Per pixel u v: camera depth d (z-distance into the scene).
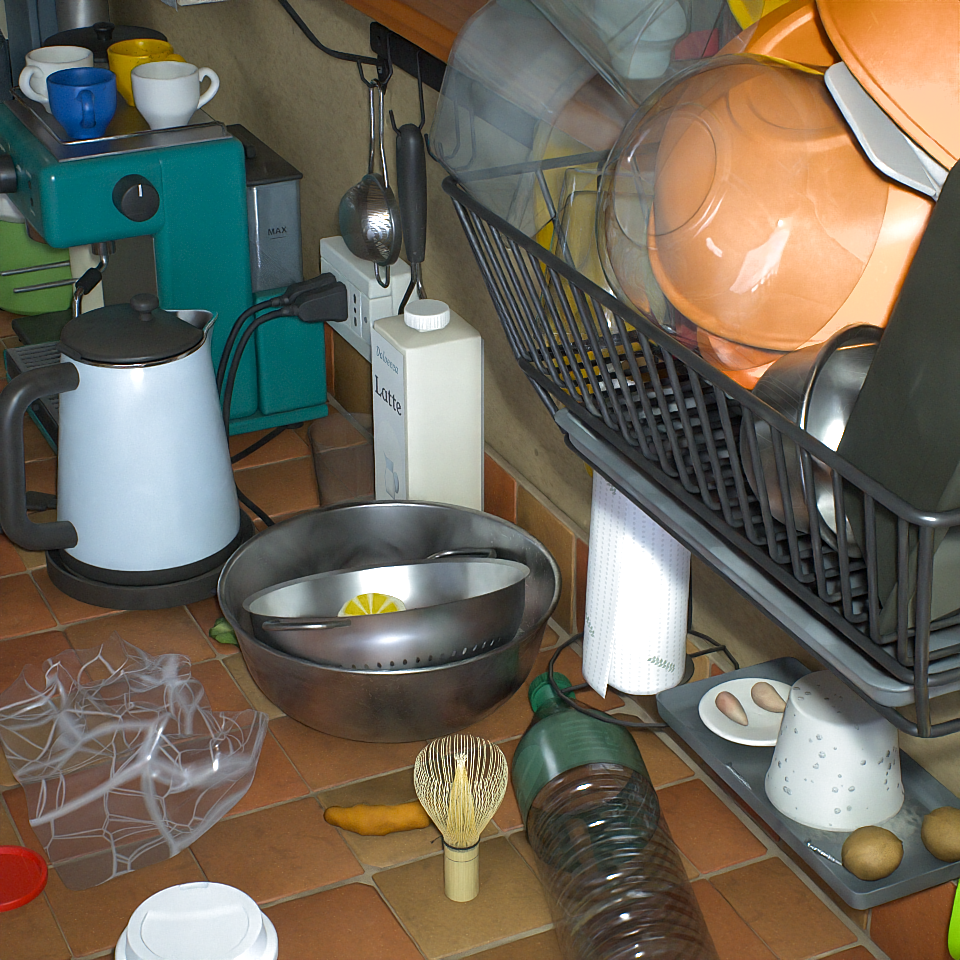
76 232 1.821
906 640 0.699
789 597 0.820
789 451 0.744
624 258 1.375
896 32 0.722
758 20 0.875
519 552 1.619
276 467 1.948
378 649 1.431
